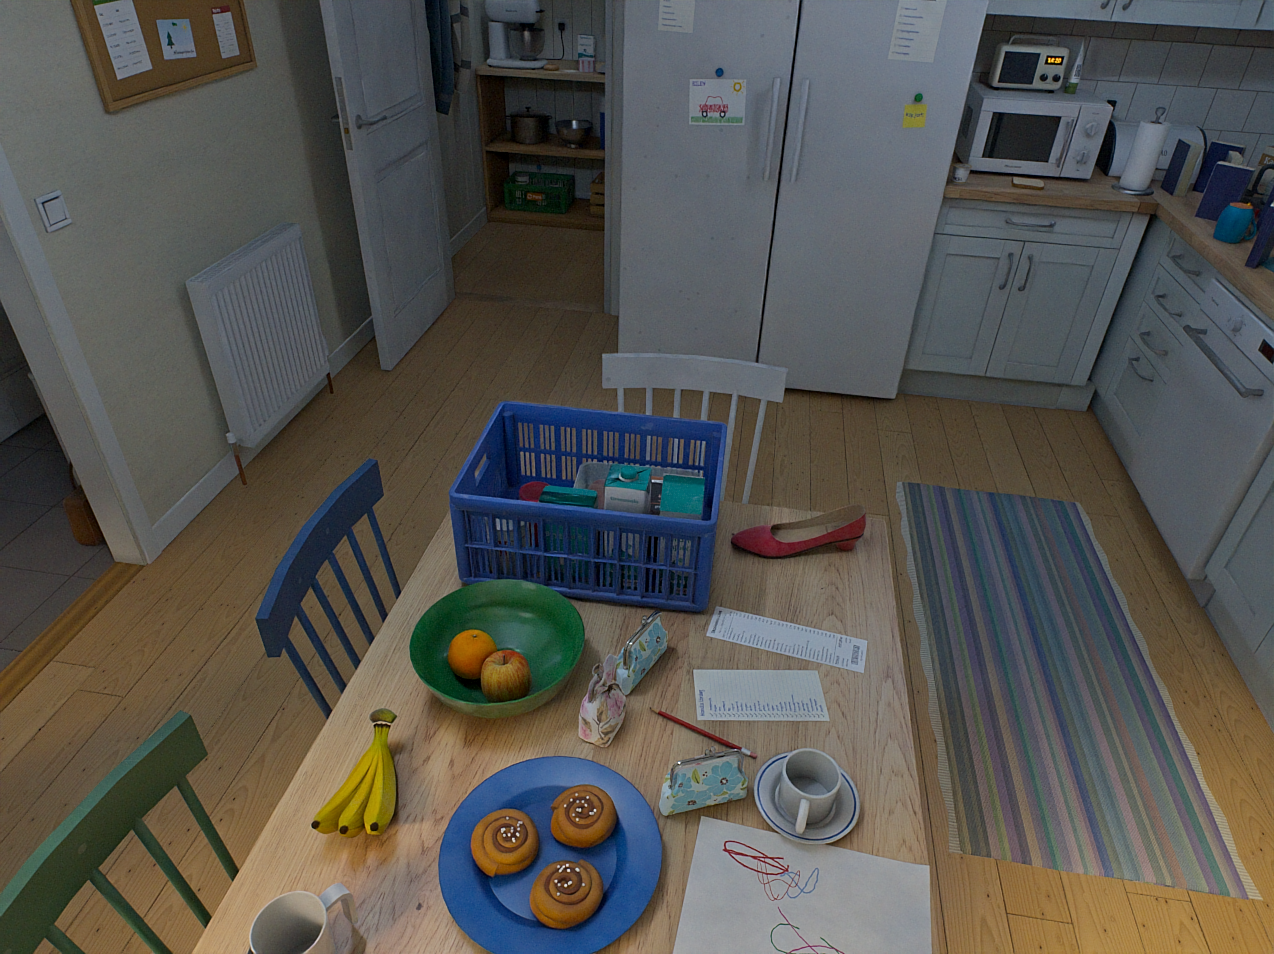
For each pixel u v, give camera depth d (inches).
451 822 42.34
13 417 123.34
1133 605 101.83
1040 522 114.62
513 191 215.93
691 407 137.61
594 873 40.04
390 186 135.72
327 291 137.18
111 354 92.32
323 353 130.57
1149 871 73.20
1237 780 81.57
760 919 39.66
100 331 90.36
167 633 92.73
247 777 78.23
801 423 134.58
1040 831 76.10
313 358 127.38
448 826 42.15
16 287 81.13
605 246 159.18
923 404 141.09
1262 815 78.46
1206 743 85.13
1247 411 91.53
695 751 47.39
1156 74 129.22
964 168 119.60
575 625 51.13
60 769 78.21
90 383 89.31
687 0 110.15
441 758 46.44
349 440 126.06
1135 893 71.91
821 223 124.09
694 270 131.29
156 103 94.47
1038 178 125.65
